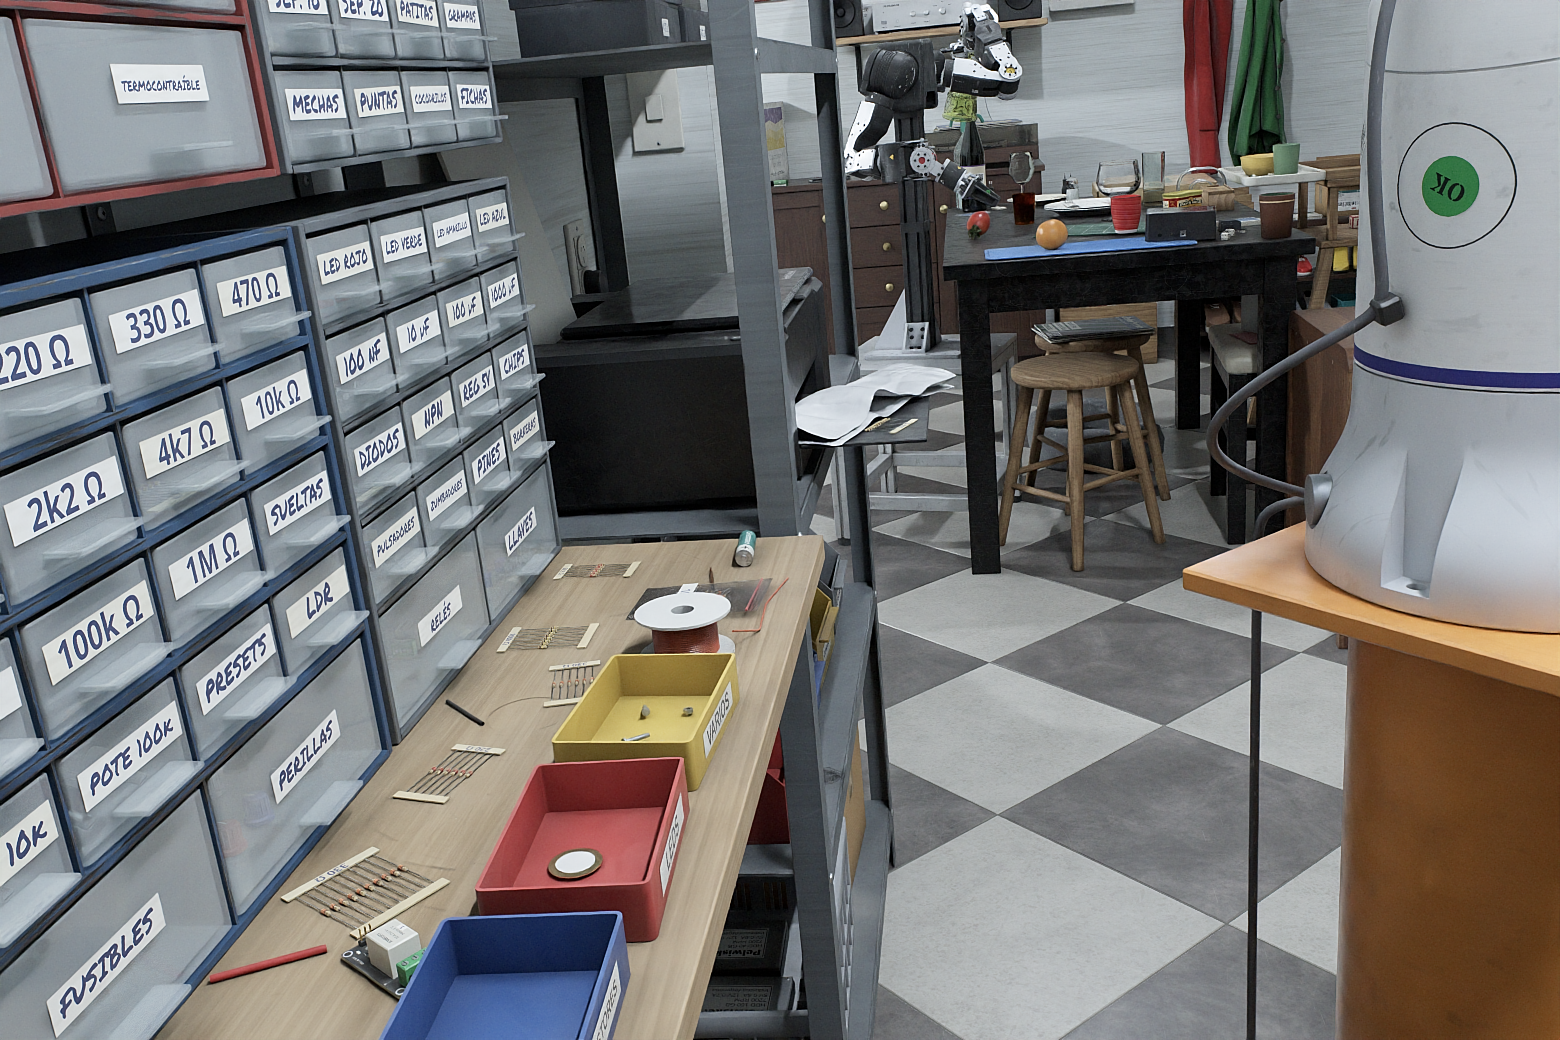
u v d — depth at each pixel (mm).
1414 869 704
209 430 645
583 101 1843
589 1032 518
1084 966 1845
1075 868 2071
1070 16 5392
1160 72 5414
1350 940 765
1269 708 2512
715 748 787
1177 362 4357
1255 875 879
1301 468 3004
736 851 698
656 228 2042
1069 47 5427
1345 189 5235
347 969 617
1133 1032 1712
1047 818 2215
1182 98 5434
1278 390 3093
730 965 1690
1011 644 2895
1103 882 2029
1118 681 2677
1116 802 2243
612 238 1901
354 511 790
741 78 1066
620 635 974
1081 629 2939
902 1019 1775
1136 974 1820
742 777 755
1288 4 5284
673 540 1942
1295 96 5381
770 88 5615
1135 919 1935
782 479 1162
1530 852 668
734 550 1132
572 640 970
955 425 4739
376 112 847
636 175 2021
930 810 2272
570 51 1131
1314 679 2609
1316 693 2552
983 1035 1732
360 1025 577
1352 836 749
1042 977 1831
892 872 2105
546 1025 563
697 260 2049
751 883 1790
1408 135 613
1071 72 5454
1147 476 3360
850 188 5301
